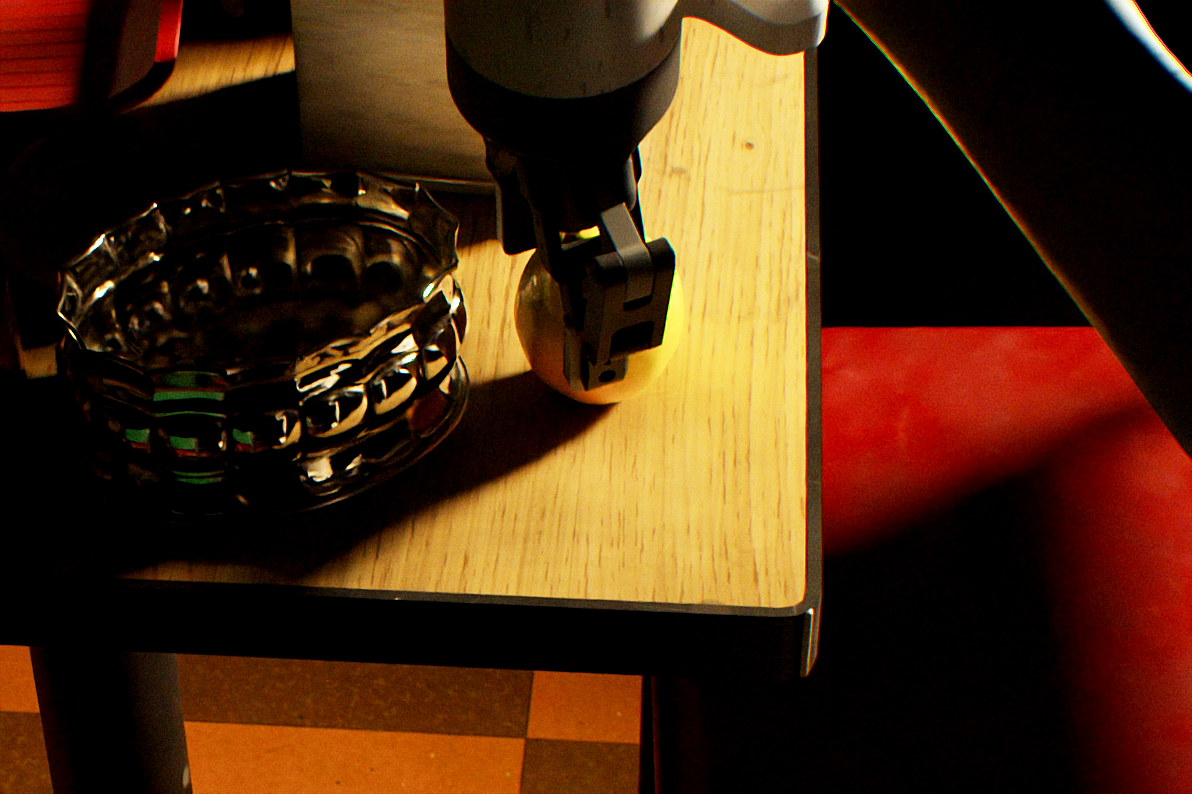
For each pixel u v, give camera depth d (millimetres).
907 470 1439
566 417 1040
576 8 835
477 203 1147
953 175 2445
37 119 1186
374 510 1011
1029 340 1509
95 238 1094
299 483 1016
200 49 1255
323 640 994
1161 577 1363
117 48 1256
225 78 1235
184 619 998
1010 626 1348
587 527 994
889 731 1304
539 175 923
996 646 1338
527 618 971
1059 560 1379
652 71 871
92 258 1031
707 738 1311
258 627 994
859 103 2541
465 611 973
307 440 995
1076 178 622
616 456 1022
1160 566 1369
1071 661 1326
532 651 981
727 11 864
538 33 845
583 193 904
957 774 1280
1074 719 1298
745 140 1165
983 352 1505
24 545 1014
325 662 2060
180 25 1272
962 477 1431
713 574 971
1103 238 621
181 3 1248
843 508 1421
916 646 1343
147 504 1021
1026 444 1446
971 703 1312
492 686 2026
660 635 966
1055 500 1412
